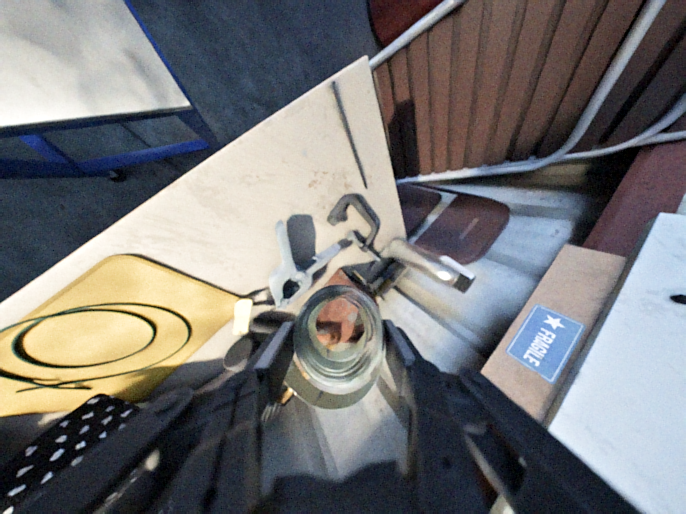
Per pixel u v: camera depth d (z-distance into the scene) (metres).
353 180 0.280
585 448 0.121
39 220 0.466
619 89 0.310
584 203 0.518
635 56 0.278
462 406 0.053
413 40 0.394
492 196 0.711
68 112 0.160
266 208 0.216
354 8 0.688
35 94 0.147
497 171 0.503
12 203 0.430
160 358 0.213
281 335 0.079
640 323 0.145
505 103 0.401
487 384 0.054
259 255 0.239
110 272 0.151
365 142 0.261
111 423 0.174
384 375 0.499
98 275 0.147
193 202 0.169
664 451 0.107
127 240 0.151
